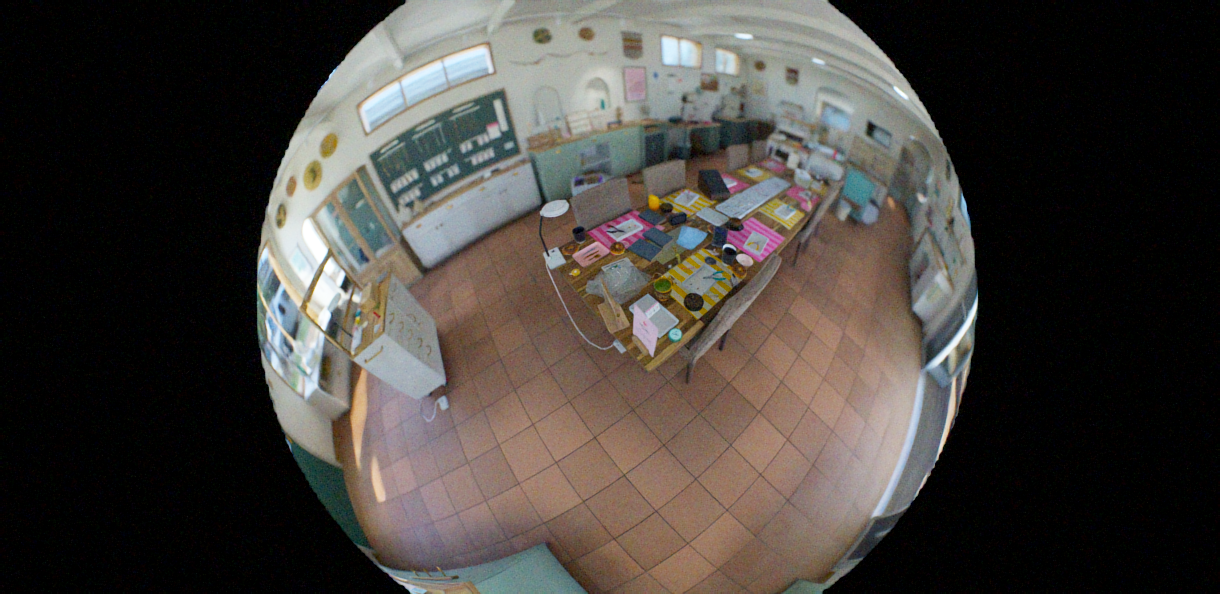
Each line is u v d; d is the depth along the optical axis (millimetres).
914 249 1976
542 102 2696
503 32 1534
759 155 2494
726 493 1085
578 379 1727
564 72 2425
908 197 3263
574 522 1053
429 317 1930
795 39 1339
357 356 941
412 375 1355
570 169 3186
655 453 1336
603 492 1189
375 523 626
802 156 3071
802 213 1662
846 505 700
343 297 2059
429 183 2326
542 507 1118
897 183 4636
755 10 977
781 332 1783
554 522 1050
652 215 1650
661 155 4001
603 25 2070
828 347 1603
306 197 949
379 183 1820
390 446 1267
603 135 3101
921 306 1318
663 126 3632
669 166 1778
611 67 2701
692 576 717
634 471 1270
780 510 902
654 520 1038
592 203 1565
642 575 770
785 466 1103
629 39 2411
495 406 1602
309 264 1360
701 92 3803
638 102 3417
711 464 1236
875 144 2475
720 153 4723
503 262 2695
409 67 1139
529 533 982
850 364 1446
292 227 877
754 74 3967
